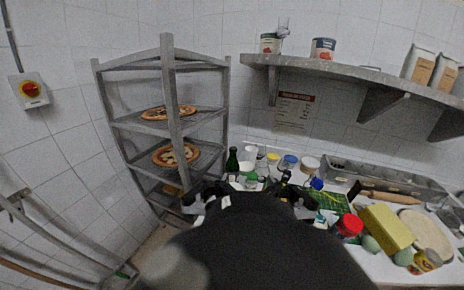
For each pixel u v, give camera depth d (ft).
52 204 1.320
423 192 1.615
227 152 3.421
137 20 1.854
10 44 0.532
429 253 0.735
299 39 1.807
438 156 1.706
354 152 2.436
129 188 2.838
